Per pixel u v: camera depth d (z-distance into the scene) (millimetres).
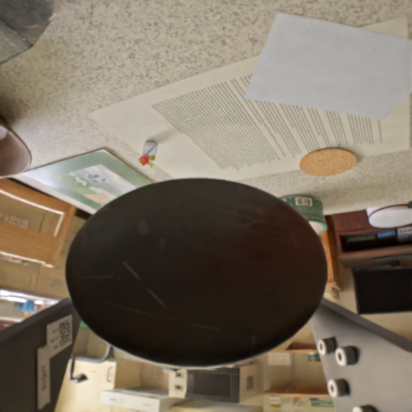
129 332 87
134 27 322
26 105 442
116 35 332
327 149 534
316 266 102
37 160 592
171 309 92
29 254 961
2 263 1754
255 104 442
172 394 1901
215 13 305
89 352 2773
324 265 105
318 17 303
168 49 352
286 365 1942
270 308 93
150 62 372
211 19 312
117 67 379
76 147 551
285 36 329
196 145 543
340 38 326
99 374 2278
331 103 431
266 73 384
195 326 89
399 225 1651
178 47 349
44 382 77
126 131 507
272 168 609
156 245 107
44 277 1987
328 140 516
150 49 352
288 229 112
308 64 366
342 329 86
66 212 1069
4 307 2236
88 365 2350
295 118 468
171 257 104
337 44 334
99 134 515
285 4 291
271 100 432
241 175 638
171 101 440
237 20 312
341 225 1954
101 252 105
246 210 118
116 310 92
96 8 298
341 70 371
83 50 351
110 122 485
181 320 90
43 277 1981
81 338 2785
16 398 64
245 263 103
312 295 96
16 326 72
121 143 540
